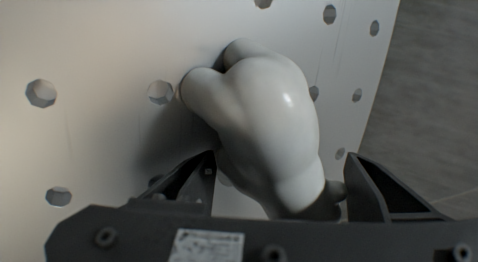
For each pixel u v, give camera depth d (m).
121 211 0.058
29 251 0.110
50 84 0.101
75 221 0.057
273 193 0.096
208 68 0.115
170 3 0.103
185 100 0.117
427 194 0.911
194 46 0.115
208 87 0.094
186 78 0.112
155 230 0.053
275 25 0.131
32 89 0.097
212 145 0.140
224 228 0.052
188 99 0.109
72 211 0.115
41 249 0.113
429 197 0.909
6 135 0.089
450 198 0.868
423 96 0.852
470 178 0.816
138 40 0.102
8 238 0.102
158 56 0.109
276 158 0.084
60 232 0.054
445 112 0.822
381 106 0.942
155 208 0.062
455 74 0.778
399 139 0.929
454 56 0.766
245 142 0.085
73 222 0.057
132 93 0.109
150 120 0.118
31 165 0.098
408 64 0.857
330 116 0.181
